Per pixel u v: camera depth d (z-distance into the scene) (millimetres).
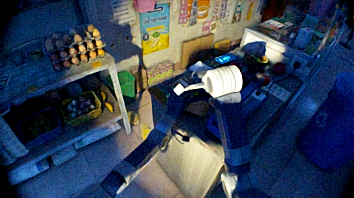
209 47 2403
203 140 638
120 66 1699
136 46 1690
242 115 382
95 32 869
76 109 1208
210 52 2490
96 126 1201
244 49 1217
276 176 1303
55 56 787
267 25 1139
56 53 795
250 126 702
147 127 1558
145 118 1657
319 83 2333
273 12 2869
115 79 1080
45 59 939
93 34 874
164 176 1263
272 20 1278
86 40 844
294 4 2546
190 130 672
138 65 1830
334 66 2795
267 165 1373
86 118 1232
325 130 1214
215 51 2573
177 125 758
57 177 1171
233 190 414
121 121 1610
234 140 386
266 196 342
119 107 1341
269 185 1248
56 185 1128
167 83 873
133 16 1482
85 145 1395
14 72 835
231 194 412
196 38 2156
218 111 395
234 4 2328
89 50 900
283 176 1304
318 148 1297
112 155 1353
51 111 1196
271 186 1243
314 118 1370
